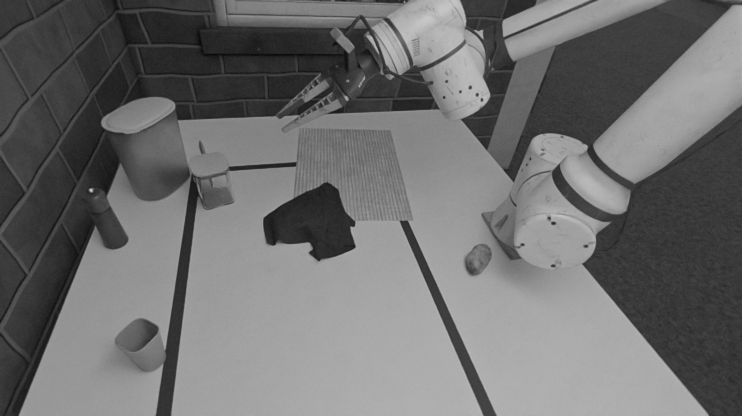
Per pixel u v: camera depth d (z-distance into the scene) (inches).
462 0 79.87
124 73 69.54
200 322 33.46
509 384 31.51
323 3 76.55
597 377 32.58
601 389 31.81
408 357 32.57
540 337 35.05
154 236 40.48
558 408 30.36
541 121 140.92
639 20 272.67
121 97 67.23
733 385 68.55
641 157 26.42
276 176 49.89
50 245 43.52
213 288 36.20
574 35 28.91
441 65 27.70
